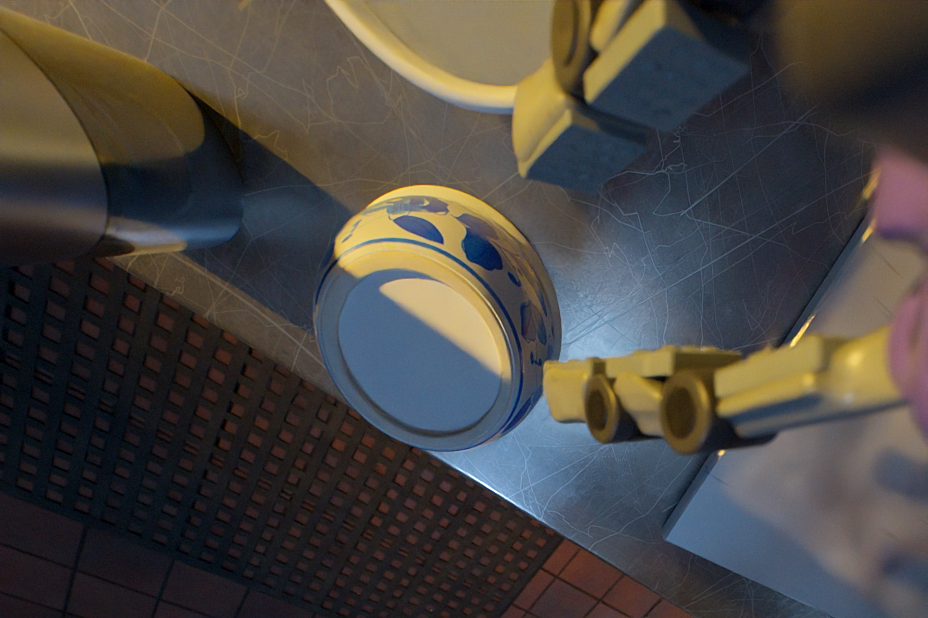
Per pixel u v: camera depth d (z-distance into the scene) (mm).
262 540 1177
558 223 195
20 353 882
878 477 281
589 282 209
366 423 1052
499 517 1248
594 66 72
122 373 930
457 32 154
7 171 99
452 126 173
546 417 241
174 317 887
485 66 158
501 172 182
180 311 883
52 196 109
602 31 68
